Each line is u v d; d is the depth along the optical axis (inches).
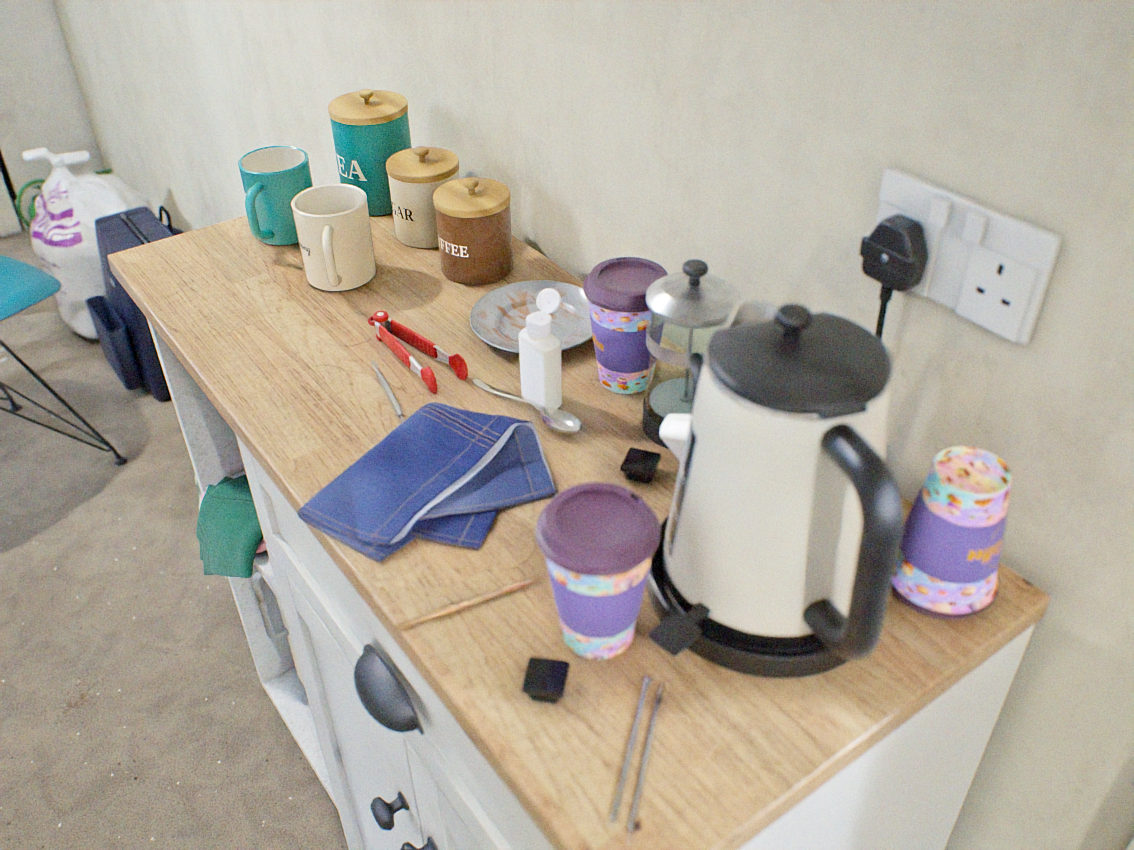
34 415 97.71
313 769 63.75
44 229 101.28
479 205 43.86
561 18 41.34
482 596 30.92
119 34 101.12
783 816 26.79
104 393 100.36
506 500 34.29
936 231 29.84
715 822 25.20
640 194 41.45
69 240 100.34
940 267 30.31
